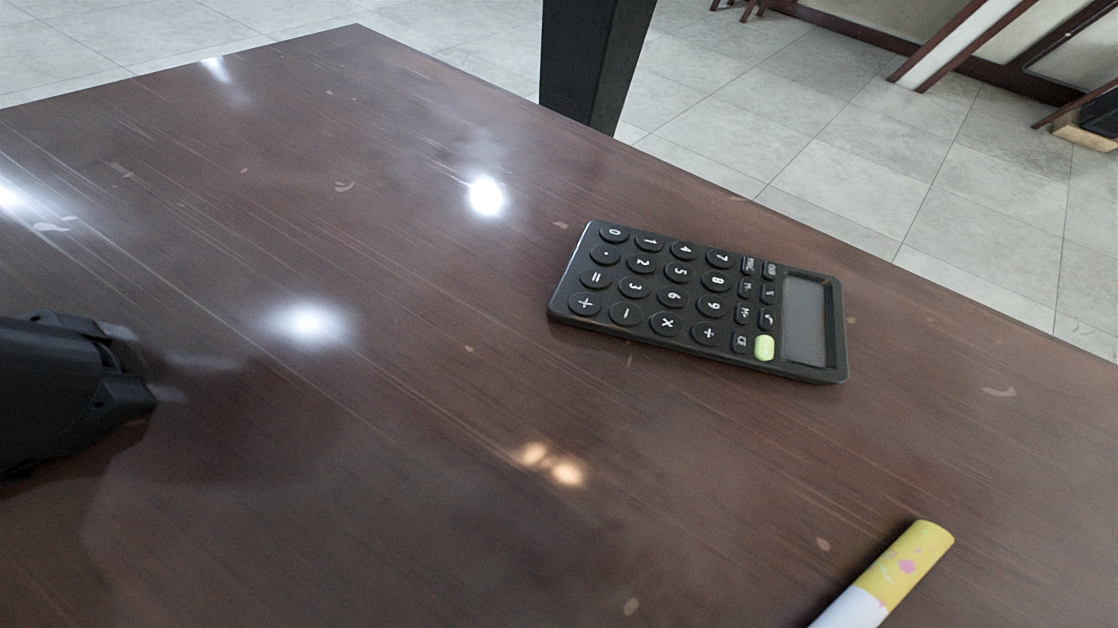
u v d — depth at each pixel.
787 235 0.162
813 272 0.139
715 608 0.088
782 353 0.119
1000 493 0.112
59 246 0.118
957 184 1.483
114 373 0.094
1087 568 0.103
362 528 0.089
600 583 0.088
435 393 0.108
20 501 0.084
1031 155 1.688
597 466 0.102
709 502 0.101
